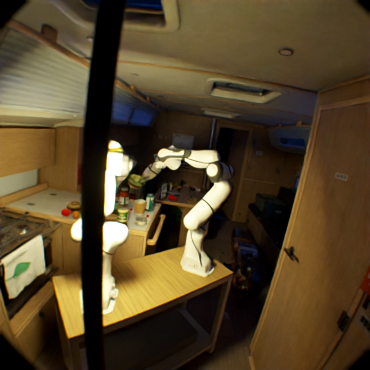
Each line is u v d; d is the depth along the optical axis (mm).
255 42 765
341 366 659
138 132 3956
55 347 1323
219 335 1703
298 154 3653
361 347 603
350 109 903
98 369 395
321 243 995
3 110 962
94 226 324
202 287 1196
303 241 1159
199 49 921
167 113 3991
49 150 1832
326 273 914
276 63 931
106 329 848
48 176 1973
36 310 1226
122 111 2366
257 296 2257
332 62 787
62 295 948
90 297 349
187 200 2916
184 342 1375
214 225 4049
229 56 950
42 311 1269
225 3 552
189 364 1411
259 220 3547
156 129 4055
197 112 3383
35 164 1671
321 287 927
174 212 3975
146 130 4061
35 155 1654
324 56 754
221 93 1833
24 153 1523
